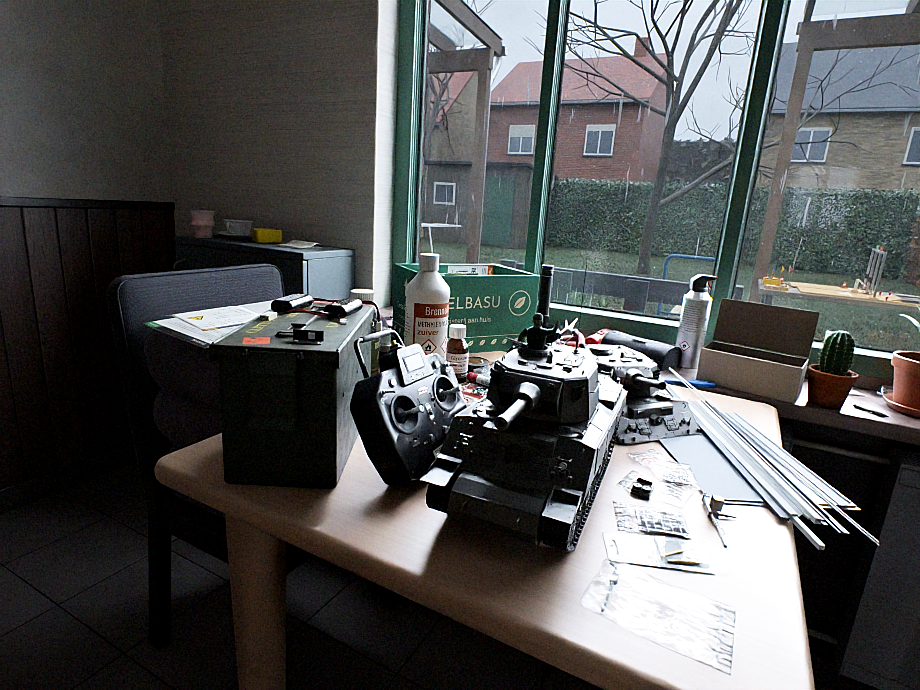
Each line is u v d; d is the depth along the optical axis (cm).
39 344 183.5
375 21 157.7
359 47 161.9
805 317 119.4
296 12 170.4
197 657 130.3
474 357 125.6
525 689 127.4
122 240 201.8
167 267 219.4
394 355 71.7
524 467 59.0
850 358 110.4
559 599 52.2
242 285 136.6
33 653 128.5
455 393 80.3
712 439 89.3
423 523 63.0
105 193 194.2
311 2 167.0
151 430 117.2
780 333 122.5
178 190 214.0
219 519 109.5
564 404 62.2
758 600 53.8
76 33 177.8
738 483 76.7
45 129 174.8
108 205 194.3
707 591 54.6
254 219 197.0
